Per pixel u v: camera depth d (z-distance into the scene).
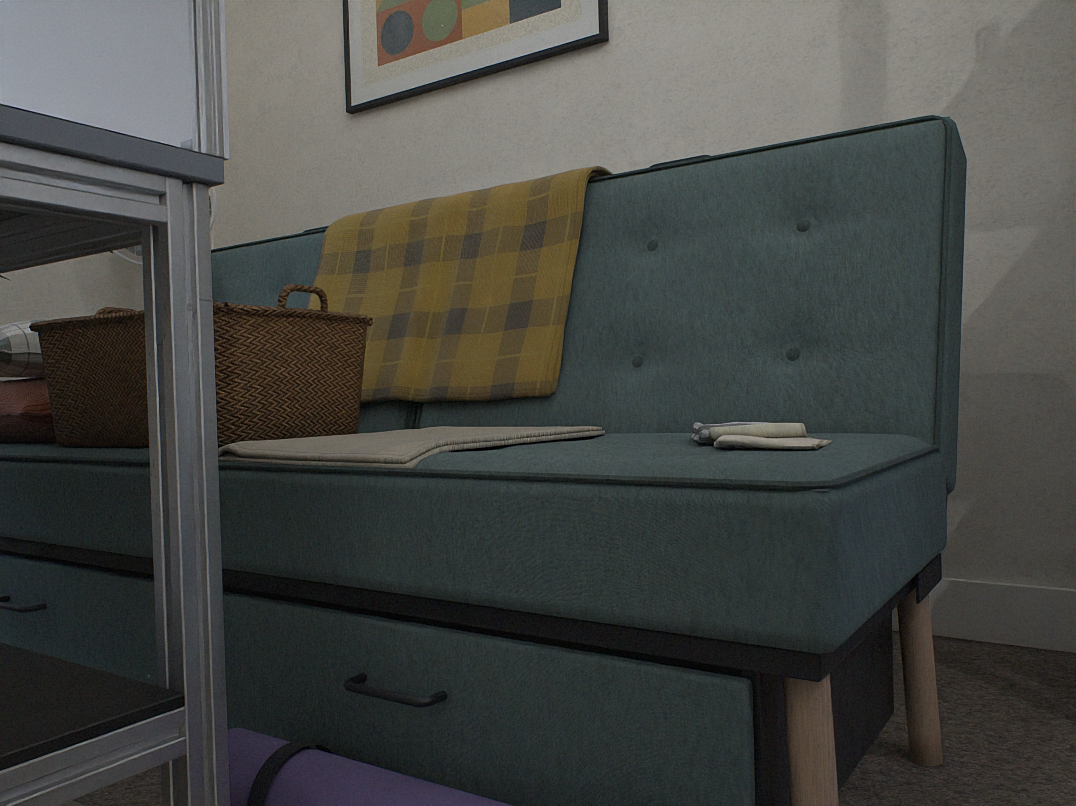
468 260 1.605
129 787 1.119
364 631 1.001
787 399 1.207
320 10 2.605
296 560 1.048
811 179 1.281
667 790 0.790
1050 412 1.581
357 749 1.014
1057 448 1.577
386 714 0.986
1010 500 1.622
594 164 2.096
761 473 0.743
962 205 1.246
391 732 0.982
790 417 1.196
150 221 0.754
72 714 0.729
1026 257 1.595
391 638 0.977
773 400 1.217
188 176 0.774
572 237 1.479
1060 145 1.559
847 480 0.733
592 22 2.071
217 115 0.798
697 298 1.329
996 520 1.636
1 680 0.825
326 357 1.368
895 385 1.128
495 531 0.878
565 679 0.848
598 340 1.408
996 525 1.636
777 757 0.792
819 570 0.699
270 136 2.749
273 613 1.090
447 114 2.345
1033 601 1.592
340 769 0.905
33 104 0.990
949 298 1.153
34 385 1.568
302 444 1.110
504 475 0.873
